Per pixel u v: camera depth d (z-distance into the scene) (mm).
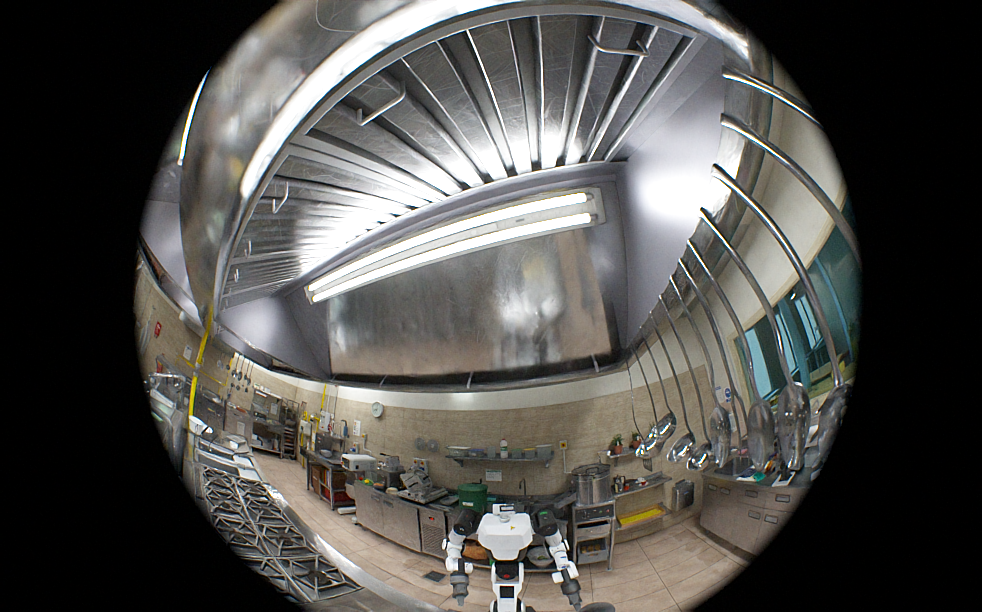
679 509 932
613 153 397
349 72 79
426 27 65
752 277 124
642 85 144
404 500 1548
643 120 242
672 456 274
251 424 1812
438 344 943
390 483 1853
